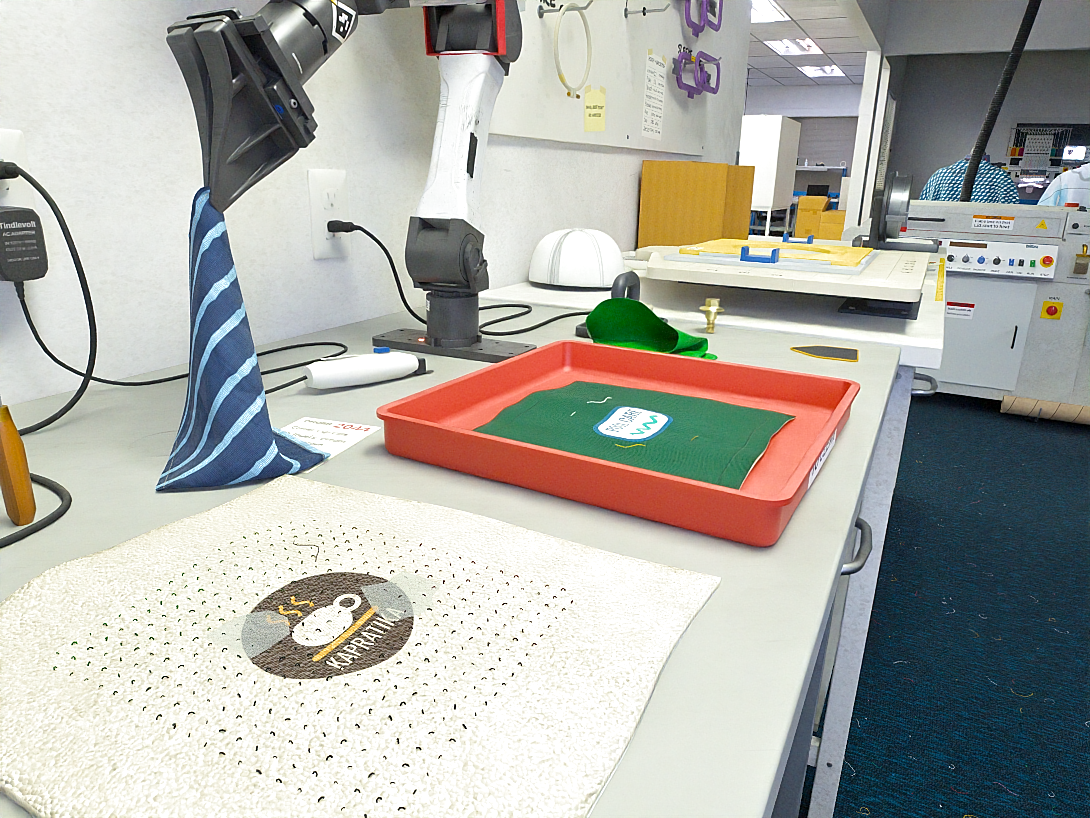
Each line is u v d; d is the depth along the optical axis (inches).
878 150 310.63
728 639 13.86
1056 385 137.20
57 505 18.57
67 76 26.28
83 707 11.38
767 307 49.27
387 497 18.99
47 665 12.32
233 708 11.48
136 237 29.62
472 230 33.10
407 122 43.10
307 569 15.41
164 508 18.57
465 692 11.84
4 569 15.58
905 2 261.04
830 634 61.09
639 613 14.22
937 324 44.93
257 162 21.86
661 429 24.31
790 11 296.42
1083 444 130.75
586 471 18.91
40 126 25.77
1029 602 80.81
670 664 13.11
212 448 19.82
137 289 30.02
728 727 11.63
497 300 50.61
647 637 13.43
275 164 21.88
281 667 12.36
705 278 45.20
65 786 9.89
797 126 364.93
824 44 368.02
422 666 12.54
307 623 13.69
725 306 49.24
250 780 10.12
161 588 14.69
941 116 372.82
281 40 21.22
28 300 26.37
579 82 60.33
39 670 12.18
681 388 29.50
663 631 13.64
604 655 12.88
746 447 22.74
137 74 28.54
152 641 13.08
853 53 391.04
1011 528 98.19
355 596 14.51
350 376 28.44
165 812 9.55
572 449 22.59
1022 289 135.36
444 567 15.77
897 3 262.22
